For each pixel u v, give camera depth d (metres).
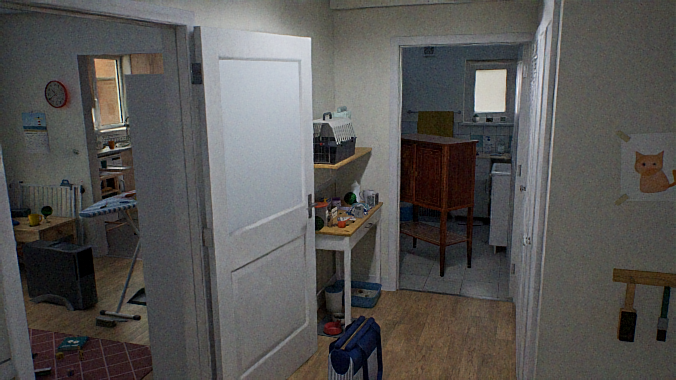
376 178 4.312
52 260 4.169
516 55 6.144
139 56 7.579
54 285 4.221
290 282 3.122
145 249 2.738
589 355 1.800
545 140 1.807
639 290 1.707
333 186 4.374
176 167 2.457
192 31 2.328
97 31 4.851
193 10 2.352
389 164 4.237
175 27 2.307
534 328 1.952
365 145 4.283
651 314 1.711
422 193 4.830
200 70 2.304
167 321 2.792
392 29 4.027
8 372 1.554
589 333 1.785
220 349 2.586
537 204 2.125
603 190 1.679
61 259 4.124
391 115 4.150
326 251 4.294
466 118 6.610
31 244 4.291
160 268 2.734
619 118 1.623
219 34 2.373
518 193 4.110
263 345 2.922
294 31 3.433
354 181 4.247
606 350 1.779
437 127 6.505
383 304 4.208
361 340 2.886
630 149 1.630
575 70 1.634
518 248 4.073
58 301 4.241
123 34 4.772
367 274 4.513
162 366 2.867
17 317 1.563
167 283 2.740
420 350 3.500
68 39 4.969
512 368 3.273
